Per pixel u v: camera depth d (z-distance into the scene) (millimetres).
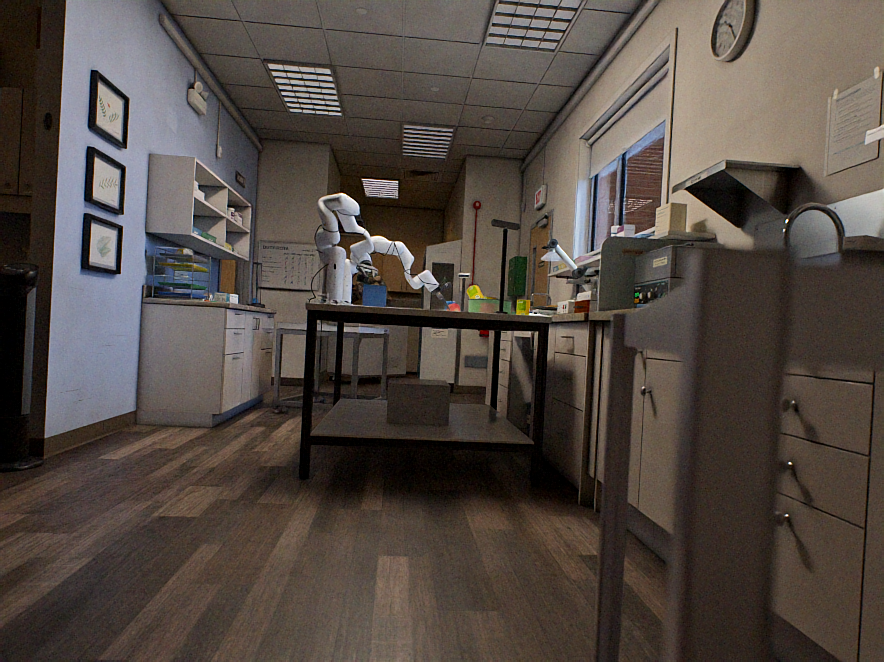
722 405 213
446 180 8634
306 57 4898
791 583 1325
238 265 6908
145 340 4097
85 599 1564
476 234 7353
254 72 5248
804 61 2226
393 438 2922
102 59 3405
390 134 6724
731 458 212
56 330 3089
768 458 209
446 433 3090
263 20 4335
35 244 3018
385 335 5550
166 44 4282
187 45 4683
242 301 6916
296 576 1776
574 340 2910
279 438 3885
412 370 10118
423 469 3233
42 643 1347
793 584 1318
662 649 1466
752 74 2560
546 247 3933
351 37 4519
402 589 1726
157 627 1443
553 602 1694
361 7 4087
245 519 2262
